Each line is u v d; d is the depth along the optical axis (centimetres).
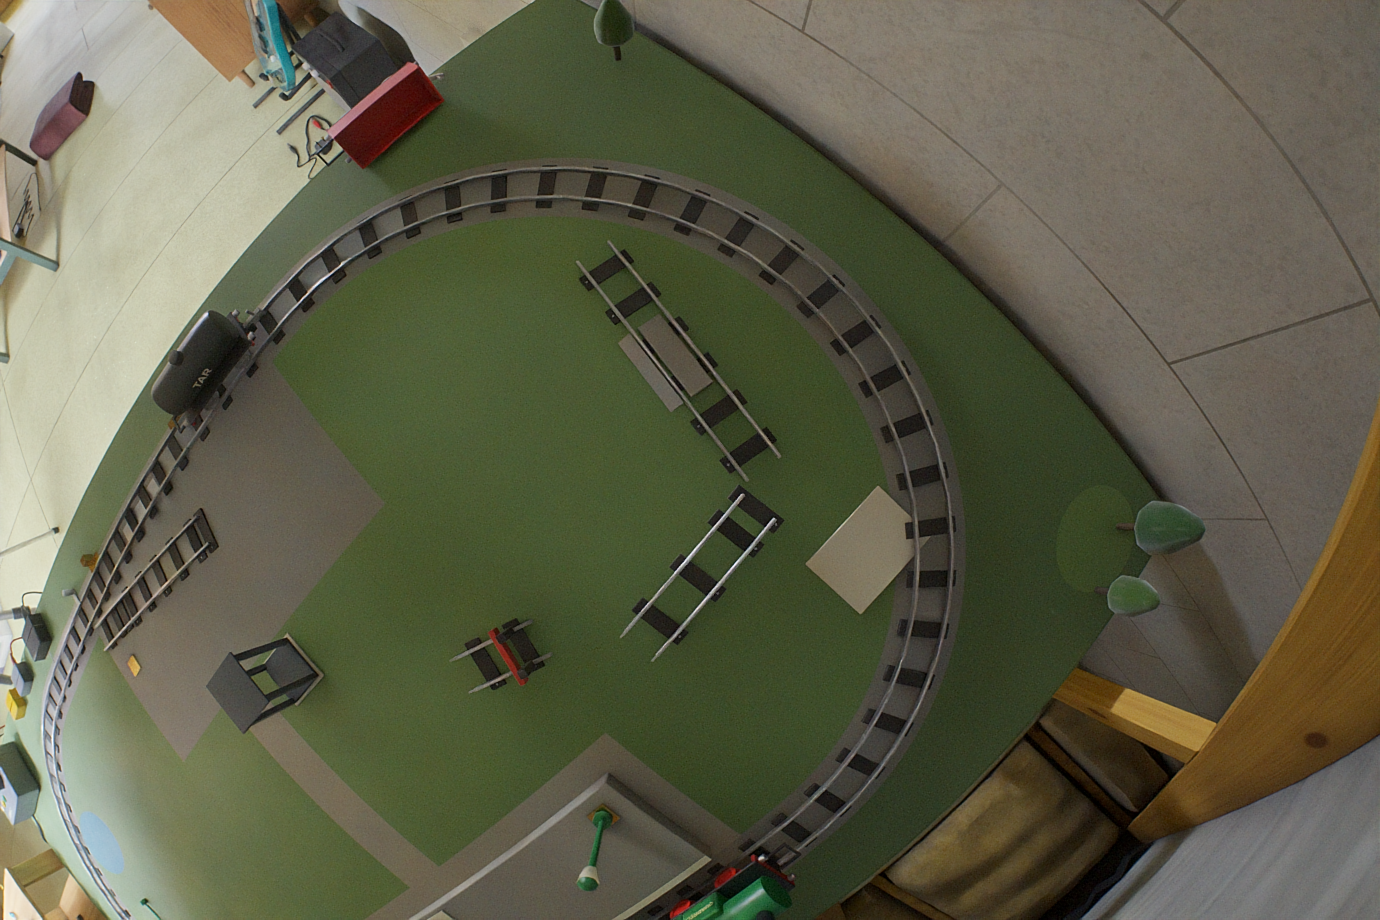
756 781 47.1
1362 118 10.9
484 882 43.3
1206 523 47.3
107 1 158.4
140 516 49.3
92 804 44.1
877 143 48.7
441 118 54.2
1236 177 21.9
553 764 47.2
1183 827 56.4
